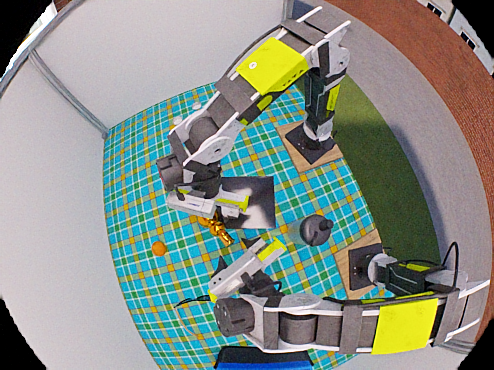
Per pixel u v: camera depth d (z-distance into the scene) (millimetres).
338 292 462
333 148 588
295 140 580
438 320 71
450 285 88
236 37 525
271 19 474
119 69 432
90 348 179
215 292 226
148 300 454
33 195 207
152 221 535
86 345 174
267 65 189
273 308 173
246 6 397
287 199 554
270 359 337
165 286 472
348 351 121
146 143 625
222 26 458
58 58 204
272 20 480
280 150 605
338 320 147
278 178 575
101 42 289
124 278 472
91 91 431
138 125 655
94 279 357
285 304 183
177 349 400
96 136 580
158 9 298
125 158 608
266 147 608
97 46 292
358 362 330
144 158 605
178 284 476
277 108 661
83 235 387
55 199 298
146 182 576
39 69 154
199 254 506
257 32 525
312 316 172
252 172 581
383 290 449
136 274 479
